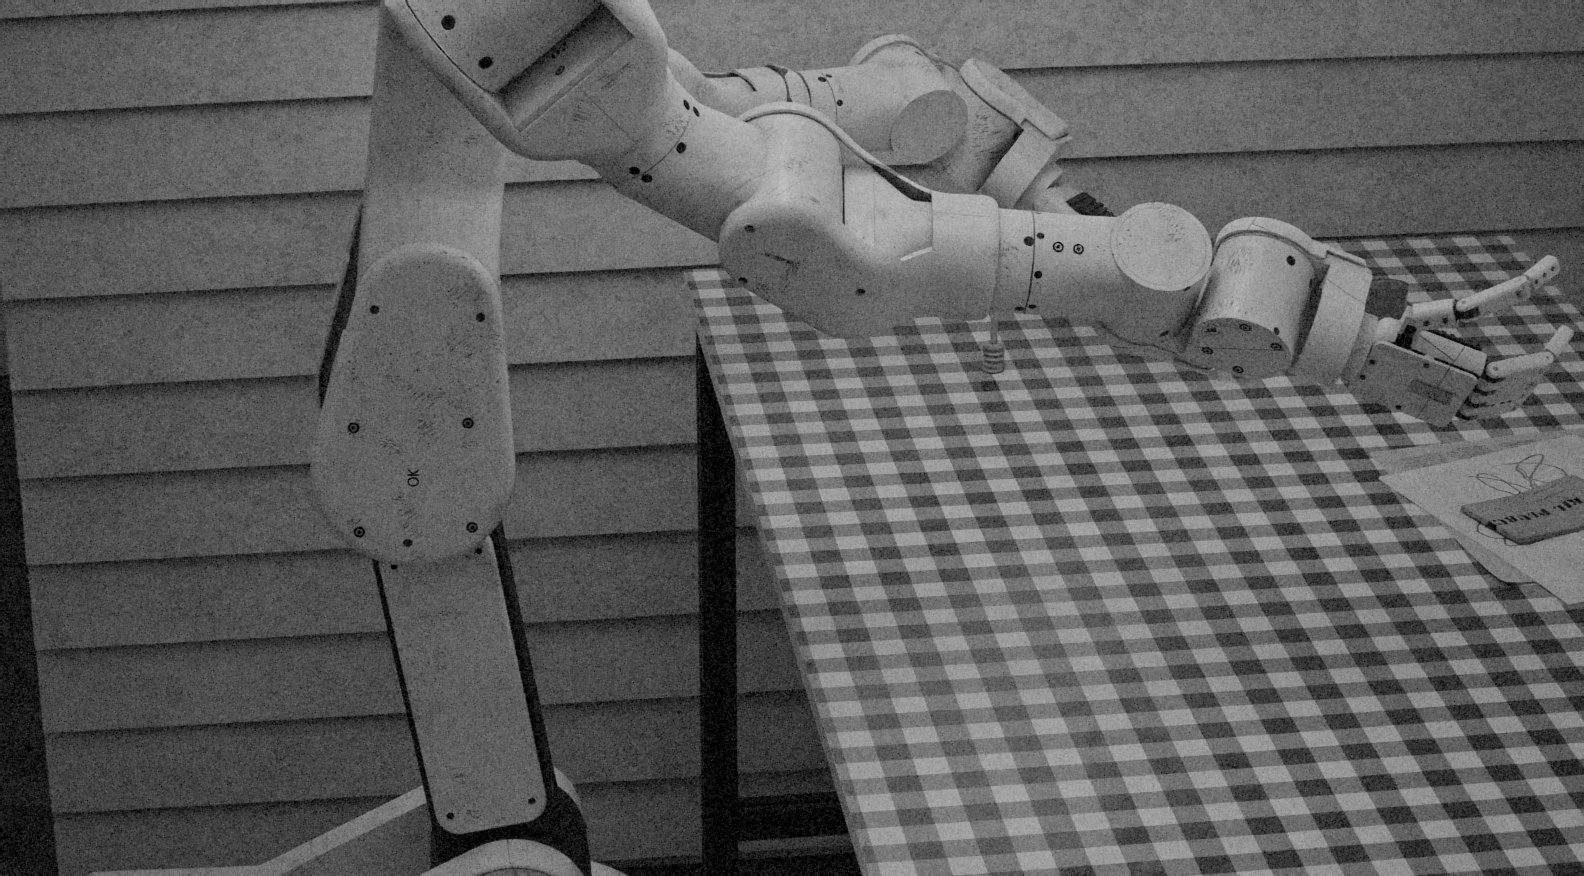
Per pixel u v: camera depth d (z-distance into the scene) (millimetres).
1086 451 3097
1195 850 2464
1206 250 2638
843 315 2611
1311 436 3129
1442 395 2655
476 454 2750
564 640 3891
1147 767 2574
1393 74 3769
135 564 3786
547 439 3788
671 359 3782
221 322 3690
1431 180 3820
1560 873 2431
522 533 3826
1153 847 2468
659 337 3762
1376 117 3780
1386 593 2839
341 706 3877
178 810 3908
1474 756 2588
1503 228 3848
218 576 3803
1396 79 3771
